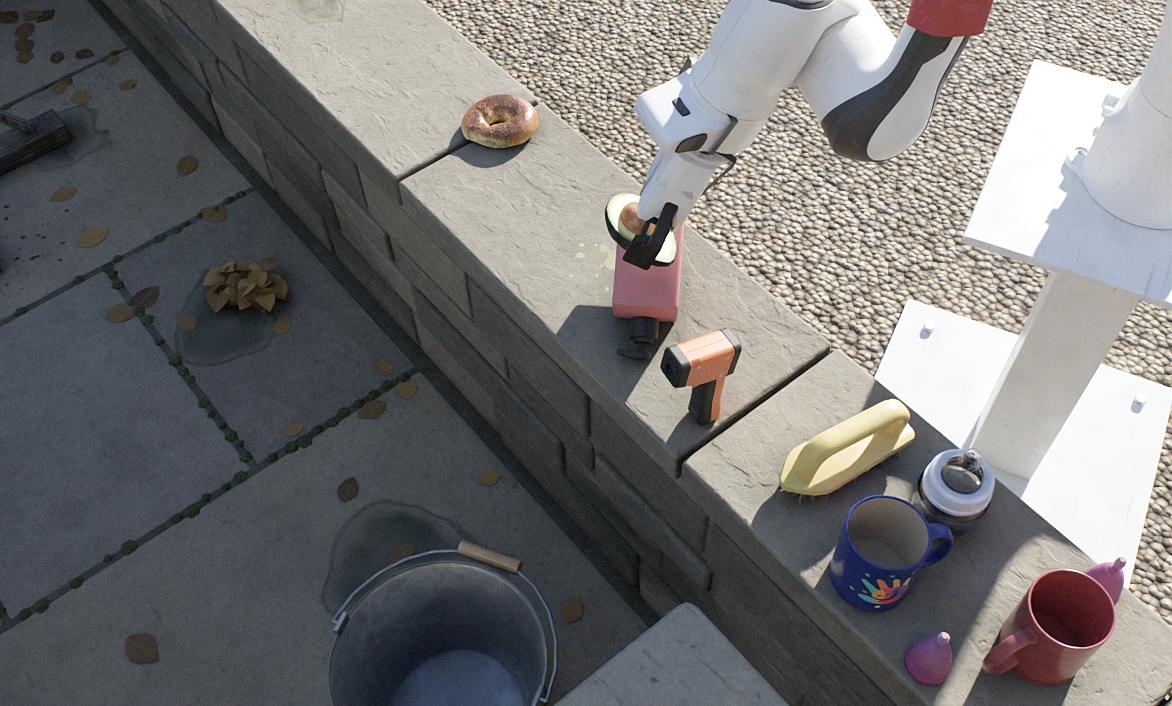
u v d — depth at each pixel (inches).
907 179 83.16
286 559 70.78
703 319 53.33
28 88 98.74
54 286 84.91
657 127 40.63
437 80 64.19
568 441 63.38
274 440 76.04
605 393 51.48
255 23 67.79
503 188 58.97
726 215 81.71
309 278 84.53
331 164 72.38
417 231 65.04
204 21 78.57
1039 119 53.12
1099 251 48.18
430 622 62.97
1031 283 76.93
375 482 73.85
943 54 37.26
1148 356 72.99
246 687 65.97
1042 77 54.87
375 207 69.30
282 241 86.85
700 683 29.23
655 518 58.50
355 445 75.62
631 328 51.55
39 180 91.77
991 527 46.31
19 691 66.19
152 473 74.88
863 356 73.80
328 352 80.32
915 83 37.85
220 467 74.97
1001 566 45.27
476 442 75.41
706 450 48.94
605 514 65.31
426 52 65.68
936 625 43.90
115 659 67.25
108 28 103.32
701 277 54.88
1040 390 60.96
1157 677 42.27
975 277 77.42
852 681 49.01
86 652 67.56
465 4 97.37
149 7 90.98
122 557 71.32
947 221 80.56
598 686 29.28
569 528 71.38
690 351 45.31
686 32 94.12
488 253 56.30
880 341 74.47
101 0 106.06
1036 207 49.80
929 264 78.25
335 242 82.97
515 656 62.76
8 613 69.22
